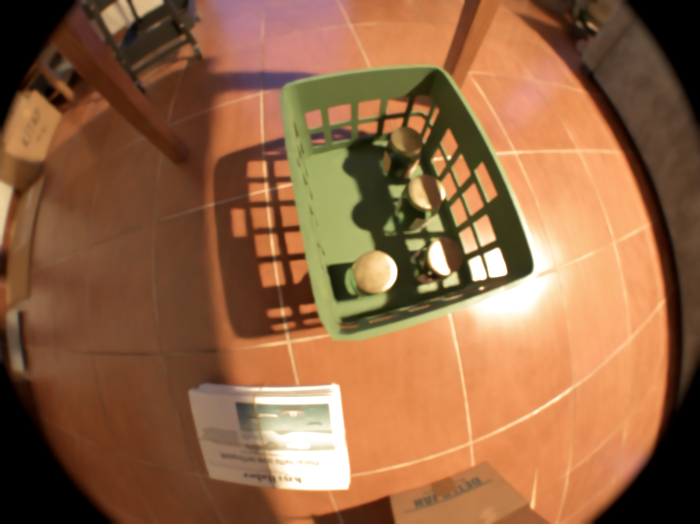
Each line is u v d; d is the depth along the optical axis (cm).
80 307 46.9
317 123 59.3
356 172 55.5
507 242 34.2
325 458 34.9
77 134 64.4
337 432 36.4
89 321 46.1
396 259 50.9
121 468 34.5
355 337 26.8
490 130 59.7
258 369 45.6
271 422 36.6
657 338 43.2
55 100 76.8
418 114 49.8
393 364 46.2
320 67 64.9
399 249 51.4
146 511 30.4
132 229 52.7
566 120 63.1
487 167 34.6
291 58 66.4
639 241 52.4
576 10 70.3
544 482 35.5
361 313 48.3
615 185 57.4
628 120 57.6
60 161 61.2
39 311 45.0
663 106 35.3
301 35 70.1
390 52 67.2
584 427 39.0
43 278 48.3
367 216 53.0
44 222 53.9
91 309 47.0
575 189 56.1
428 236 52.0
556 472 35.9
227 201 54.2
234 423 36.2
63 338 43.8
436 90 41.4
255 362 46.0
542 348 46.0
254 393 38.3
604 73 59.6
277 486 32.9
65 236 52.3
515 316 48.0
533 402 42.8
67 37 12.0
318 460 34.8
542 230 52.9
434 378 45.3
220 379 44.8
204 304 48.6
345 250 51.3
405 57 66.6
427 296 49.1
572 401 41.8
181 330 47.1
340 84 38.1
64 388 39.1
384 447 41.6
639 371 41.1
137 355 44.9
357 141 55.5
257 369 45.6
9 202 50.1
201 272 50.3
